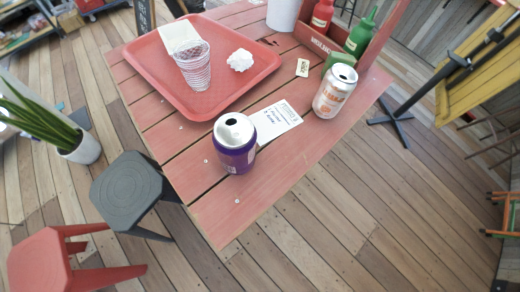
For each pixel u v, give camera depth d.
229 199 0.313
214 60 0.478
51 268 0.403
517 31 0.525
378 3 2.017
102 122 1.165
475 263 0.883
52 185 0.906
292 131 0.391
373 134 1.320
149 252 0.826
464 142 1.392
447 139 1.384
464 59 0.820
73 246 0.692
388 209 1.046
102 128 1.142
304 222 0.982
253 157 0.295
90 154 0.951
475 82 0.708
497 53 0.626
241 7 0.656
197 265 0.827
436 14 1.609
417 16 1.771
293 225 0.970
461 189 1.150
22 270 0.377
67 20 1.622
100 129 1.137
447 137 1.396
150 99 0.402
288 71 0.483
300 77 0.476
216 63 0.472
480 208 1.080
